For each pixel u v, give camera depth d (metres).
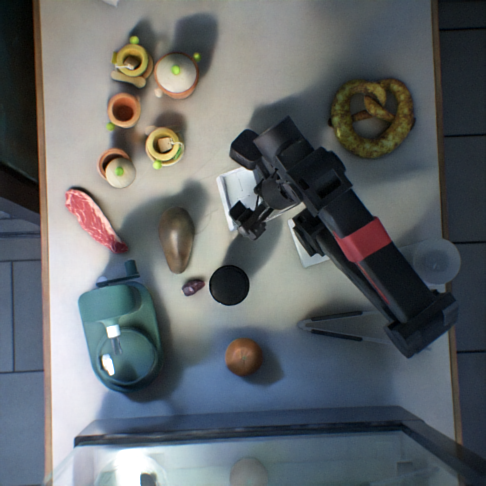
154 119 1.521
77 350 1.491
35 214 1.726
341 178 1.148
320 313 1.507
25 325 2.402
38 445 2.382
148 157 1.516
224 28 1.535
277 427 1.295
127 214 1.509
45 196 1.507
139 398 1.489
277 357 1.500
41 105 1.517
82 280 1.499
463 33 2.490
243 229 1.291
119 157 1.488
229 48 1.533
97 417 1.485
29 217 1.778
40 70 1.521
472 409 2.421
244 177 1.411
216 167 1.518
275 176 1.277
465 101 2.477
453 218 2.455
